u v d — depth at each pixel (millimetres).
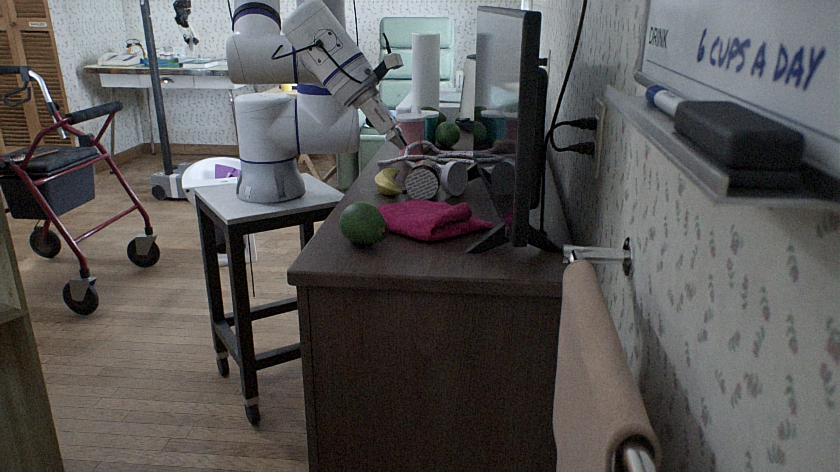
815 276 340
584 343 572
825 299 329
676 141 380
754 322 413
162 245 3320
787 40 360
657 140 422
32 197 2537
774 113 372
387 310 1001
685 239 560
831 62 313
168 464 1771
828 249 328
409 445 1082
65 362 2266
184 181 2965
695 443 518
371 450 1094
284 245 3318
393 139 1279
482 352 1007
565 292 708
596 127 1006
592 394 514
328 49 1238
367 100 1265
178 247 3294
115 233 3489
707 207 508
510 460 1070
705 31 498
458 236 1126
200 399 2053
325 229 1161
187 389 2106
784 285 374
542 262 1016
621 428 444
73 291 2550
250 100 1767
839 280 317
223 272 2994
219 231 3309
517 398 1029
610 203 908
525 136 917
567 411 657
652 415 648
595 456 497
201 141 5211
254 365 1874
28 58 4452
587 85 1174
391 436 1080
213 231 2011
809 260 347
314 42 1237
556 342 988
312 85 1770
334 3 1718
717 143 331
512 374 1015
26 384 1330
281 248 3278
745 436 422
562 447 679
